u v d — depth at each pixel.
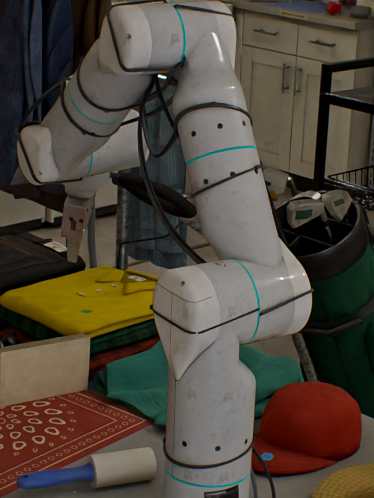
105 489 2.146
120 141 2.275
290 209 2.860
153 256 3.557
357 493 2.149
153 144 3.450
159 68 1.919
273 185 3.051
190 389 1.857
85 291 2.668
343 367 3.153
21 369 2.412
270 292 1.855
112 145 2.268
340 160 6.312
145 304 2.619
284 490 2.170
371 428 2.402
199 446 1.876
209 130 1.892
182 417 1.877
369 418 2.441
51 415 2.394
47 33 3.602
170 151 3.403
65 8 3.610
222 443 1.876
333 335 3.055
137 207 3.548
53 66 3.636
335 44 6.209
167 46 1.912
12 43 3.598
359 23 6.081
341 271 2.986
